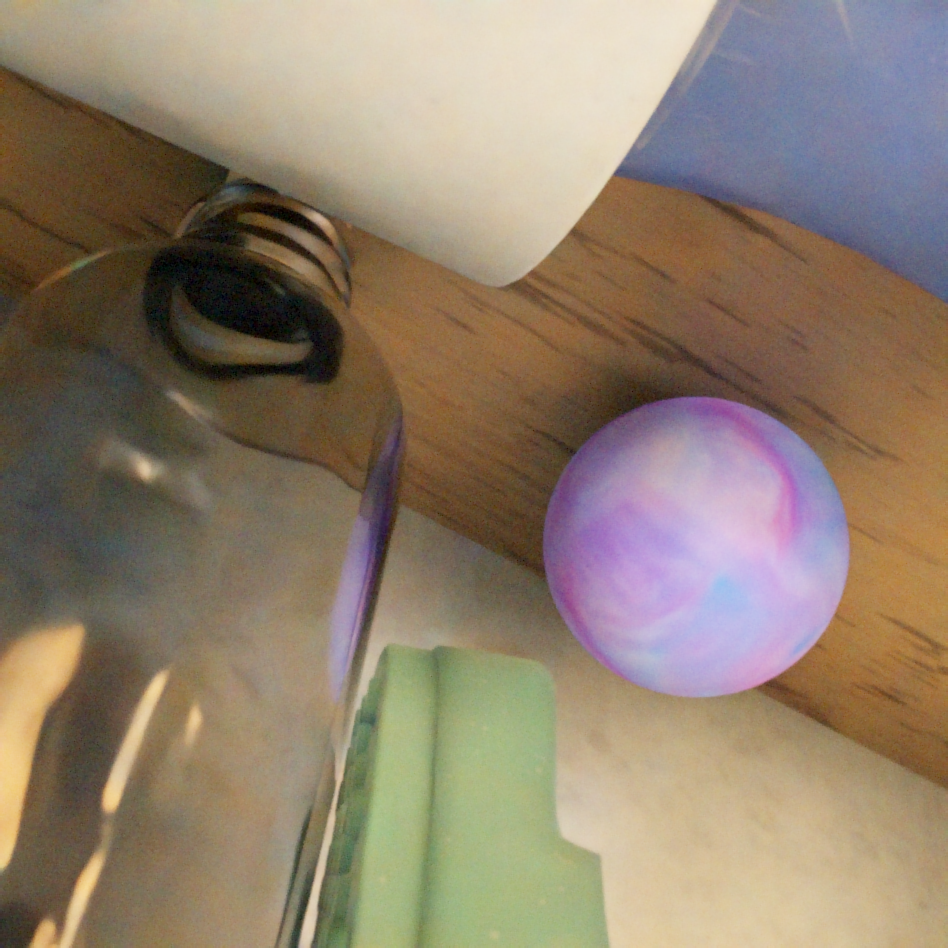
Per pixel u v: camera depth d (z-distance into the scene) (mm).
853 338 148
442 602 175
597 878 64
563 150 76
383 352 160
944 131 90
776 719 200
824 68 86
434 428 168
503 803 66
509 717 71
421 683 74
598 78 73
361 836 66
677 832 175
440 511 181
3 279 160
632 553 136
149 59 78
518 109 75
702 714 191
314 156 82
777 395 156
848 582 180
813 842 190
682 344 152
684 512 134
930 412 154
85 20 76
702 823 179
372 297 153
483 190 80
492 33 72
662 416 143
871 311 145
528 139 76
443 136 77
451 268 96
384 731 69
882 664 192
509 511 178
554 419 164
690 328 150
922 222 96
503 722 71
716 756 188
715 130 89
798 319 147
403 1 71
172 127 85
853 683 197
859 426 158
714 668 139
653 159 91
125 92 82
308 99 77
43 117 141
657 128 88
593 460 144
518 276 89
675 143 90
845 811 198
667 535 134
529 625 181
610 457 142
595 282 147
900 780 209
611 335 153
